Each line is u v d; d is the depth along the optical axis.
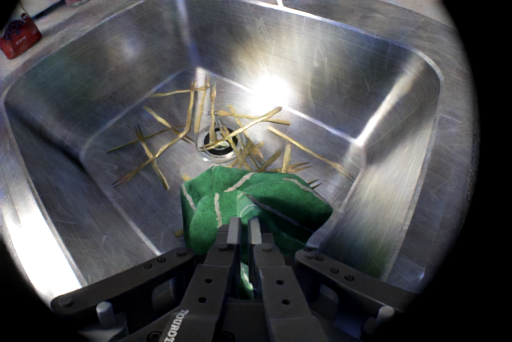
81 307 0.057
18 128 0.237
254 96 0.438
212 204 0.236
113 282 0.072
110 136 0.415
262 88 0.423
